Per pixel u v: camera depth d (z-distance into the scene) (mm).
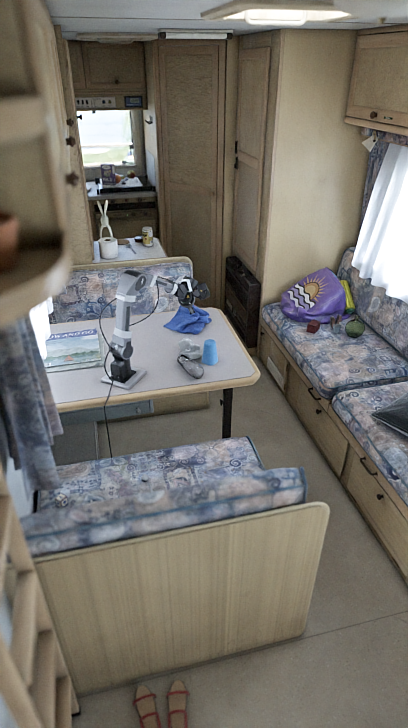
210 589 1448
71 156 2421
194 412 2880
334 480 2410
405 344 2480
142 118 4170
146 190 3950
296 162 2714
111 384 1873
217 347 2165
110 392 1868
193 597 1449
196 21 1969
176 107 3381
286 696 1587
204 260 3861
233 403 2957
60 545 1213
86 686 1579
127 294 1770
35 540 1189
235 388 3093
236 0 1299
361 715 1541
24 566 1097
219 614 1538
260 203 2937
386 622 1797
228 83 3074
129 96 3757
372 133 2602
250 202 3095
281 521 1350
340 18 1615
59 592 1281
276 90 2498
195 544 1311
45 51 1104
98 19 1881
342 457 2298
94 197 3833
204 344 2009
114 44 3538
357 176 2848
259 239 3050
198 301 4087
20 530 1038
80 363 2039
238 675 1642
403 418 1953
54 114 1138
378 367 2446
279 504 1340
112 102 3756
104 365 1848
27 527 1214
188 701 1575
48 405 1475
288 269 3073
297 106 2554
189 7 1481
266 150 2743
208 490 1324
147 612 1432
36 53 659
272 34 2461
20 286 654
